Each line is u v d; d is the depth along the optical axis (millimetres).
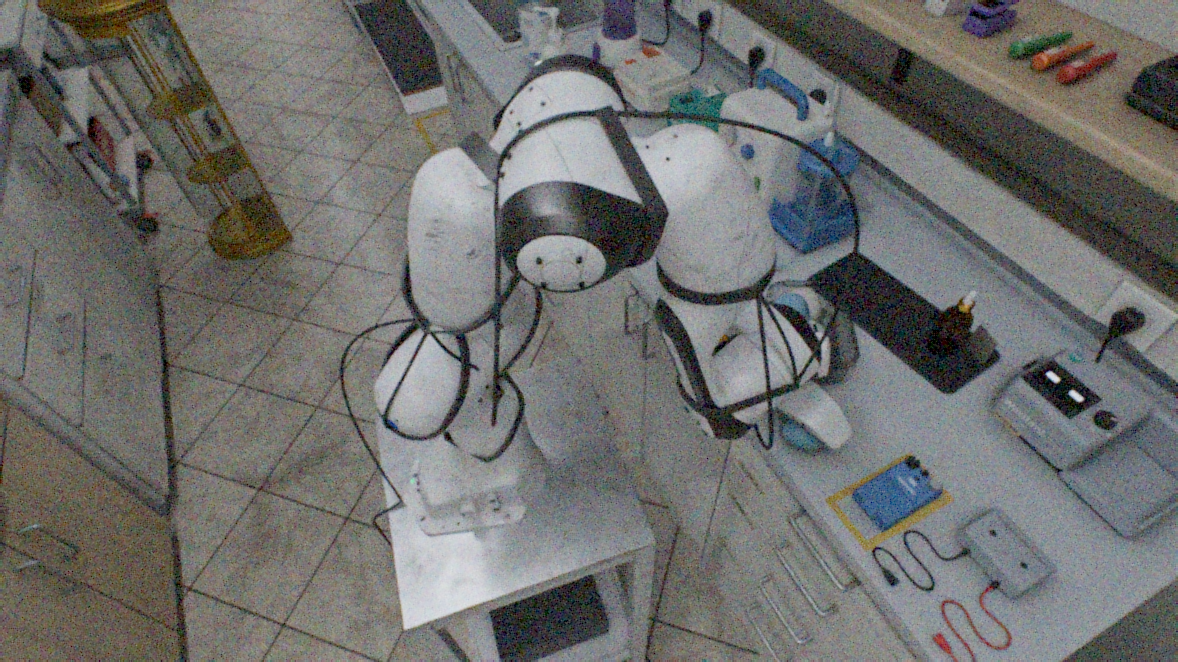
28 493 1304
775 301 1080
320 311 2465
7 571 1165
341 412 2165
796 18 1466
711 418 754
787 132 1222
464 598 924
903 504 917
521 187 474
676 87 1581
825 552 1035
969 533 875
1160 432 922
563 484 1032
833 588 1058
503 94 1715
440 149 3120
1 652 1079
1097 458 957
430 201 533
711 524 1509
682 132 521
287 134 3254
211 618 1752
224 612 1761
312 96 3481
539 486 1021
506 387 872
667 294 638
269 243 2669
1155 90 734
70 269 1833
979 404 1048
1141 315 948
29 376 1439
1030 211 1060
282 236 2694
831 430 868
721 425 756
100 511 1524
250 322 2443
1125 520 885
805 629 1231
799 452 1005
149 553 1662
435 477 959
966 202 1165
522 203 464
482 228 542
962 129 1191
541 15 1678
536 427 1102
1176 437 904
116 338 1942
